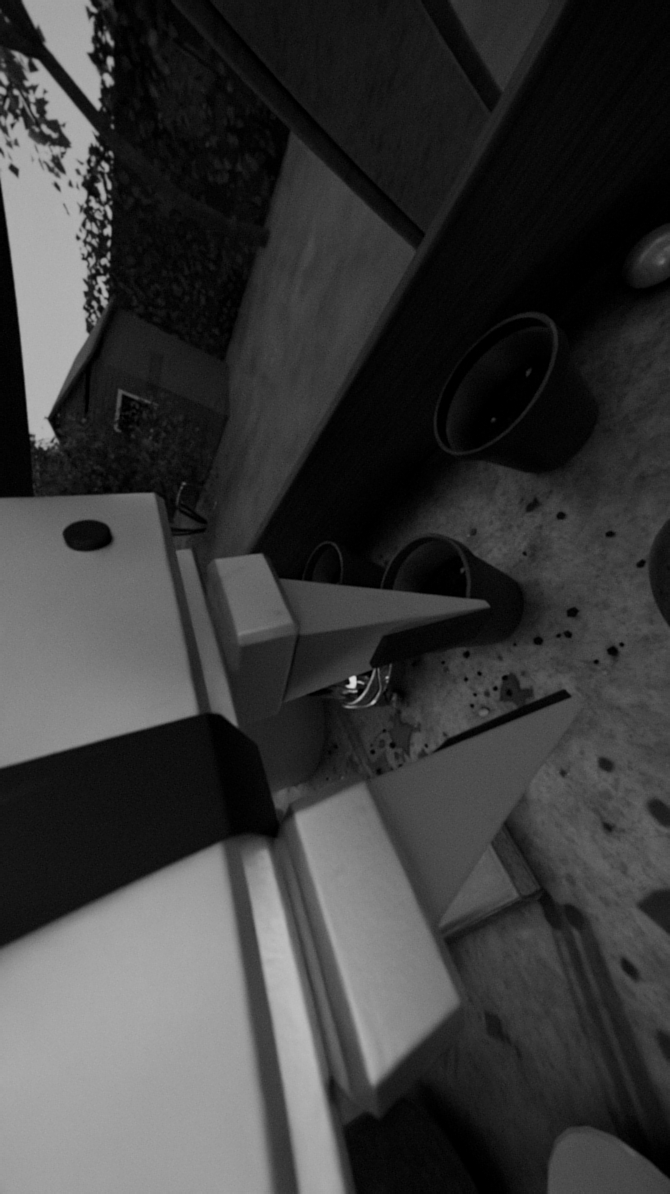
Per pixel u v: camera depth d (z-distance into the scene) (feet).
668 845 0.558
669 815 0.560
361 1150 0.684
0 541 0.171
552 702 0.234
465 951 0.783
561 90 0.608
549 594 0.752
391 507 1.257
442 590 0.825
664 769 0.571
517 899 0.648
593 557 0.697
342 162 0.844
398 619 0.240
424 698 0.981
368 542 1.338
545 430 0.671
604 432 0.723
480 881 0.703
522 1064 0.679
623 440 0.693
